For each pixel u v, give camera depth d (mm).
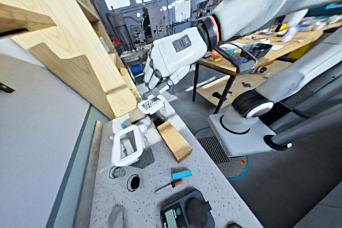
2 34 218
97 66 545
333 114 250
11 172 235
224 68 899
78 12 392
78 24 413
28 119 313
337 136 1060
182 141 391
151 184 378
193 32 185
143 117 625
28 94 344
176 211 291
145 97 231
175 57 188
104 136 609
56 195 294
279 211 782
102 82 615
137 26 6377
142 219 315
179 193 342
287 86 300
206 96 1564
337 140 1035
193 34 184
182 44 187
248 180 951
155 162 434
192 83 2441
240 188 922
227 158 906
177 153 360
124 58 2614
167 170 402
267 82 342
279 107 427
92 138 540
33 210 241
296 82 287
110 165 466
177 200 310
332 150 985
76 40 442
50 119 378
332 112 251
